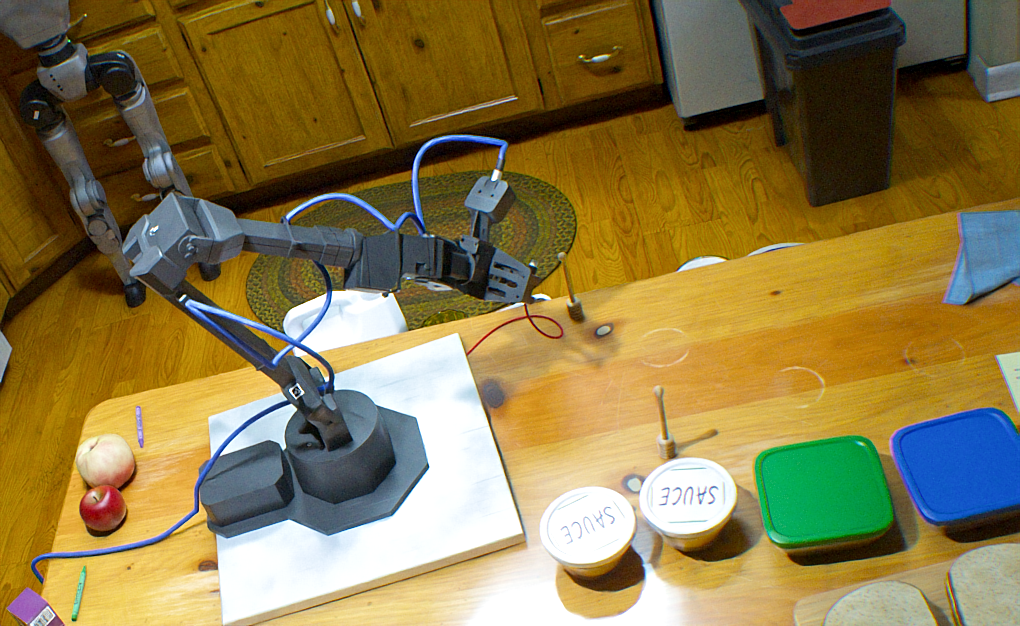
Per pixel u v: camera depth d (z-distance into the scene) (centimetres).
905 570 110.8
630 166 296.1
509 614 128.1
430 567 136.2
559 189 301.0
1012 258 131.0
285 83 314.0
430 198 319.3
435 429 150.0
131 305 339.9
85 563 161.2
